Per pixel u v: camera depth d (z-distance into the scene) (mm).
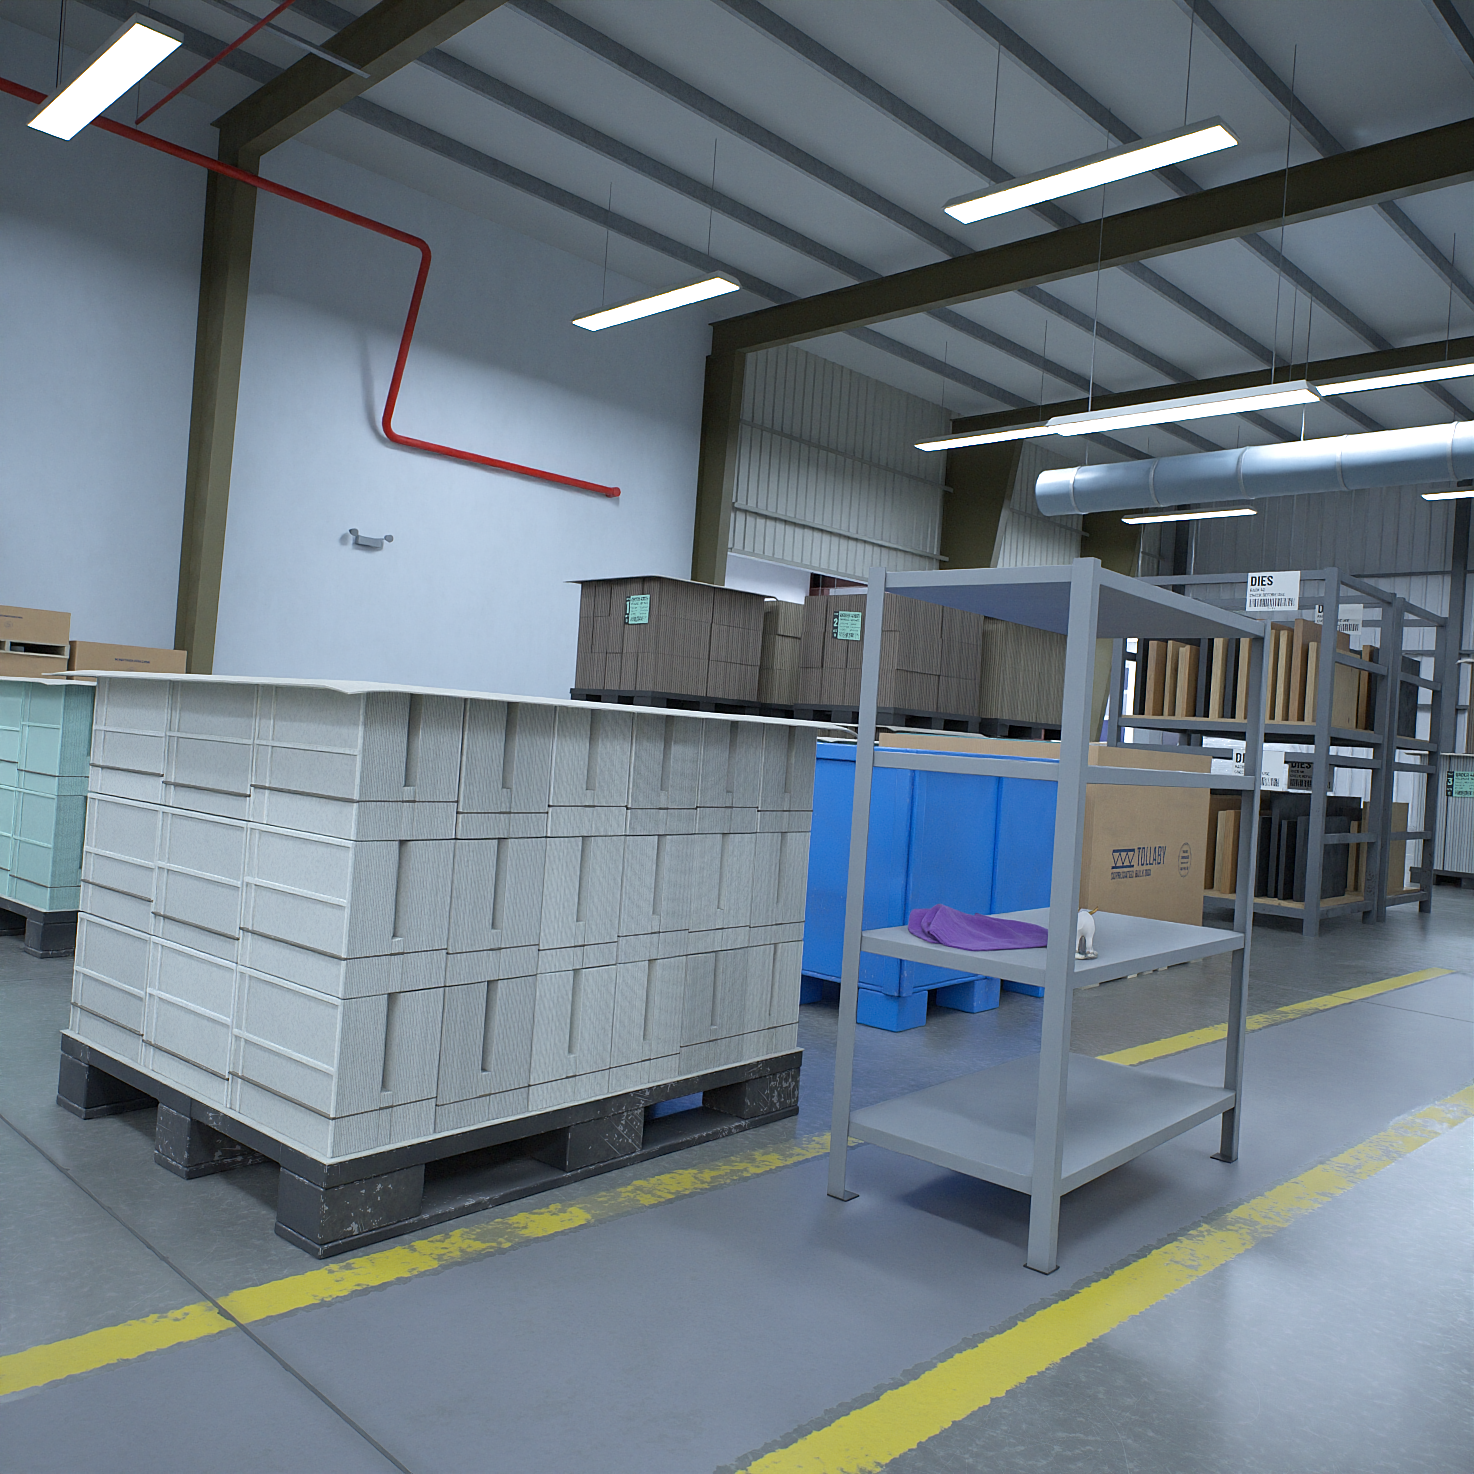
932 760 2275
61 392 12604
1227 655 7336
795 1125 2788
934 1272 2056
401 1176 2053
